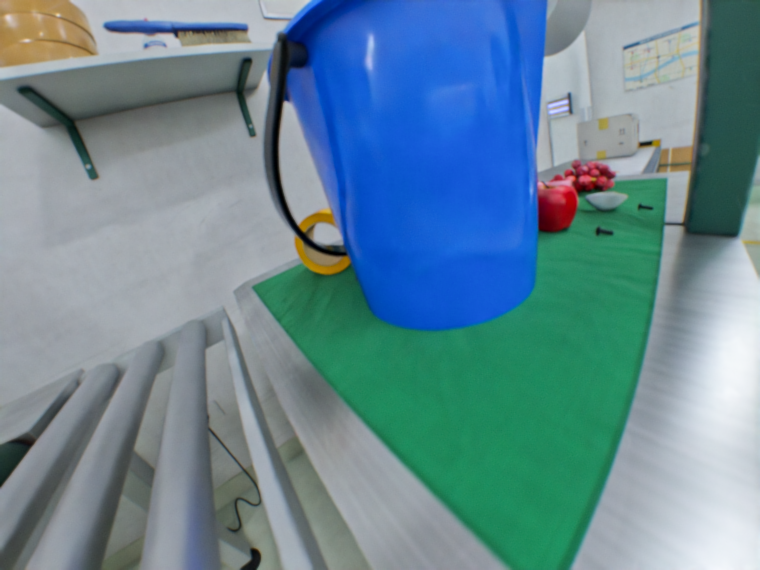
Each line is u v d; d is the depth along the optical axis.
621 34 2.181
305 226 0.425
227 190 0.663
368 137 0.169
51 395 0.295
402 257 0.206
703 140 0.194
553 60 2.838
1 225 0.385
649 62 2.110
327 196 0.242
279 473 0.174
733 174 0.184
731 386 0.095
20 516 0.136
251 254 0.731
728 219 0.199
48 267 0.445
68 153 0.438
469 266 0.196
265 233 0.746
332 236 0.878
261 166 0.706
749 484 0.063
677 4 1.731
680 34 1.817
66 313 0.475
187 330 0.395
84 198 0.470
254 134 0.667
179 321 0.634
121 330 0.550
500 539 0.081
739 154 0.176
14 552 0.120
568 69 2.758
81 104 0.395
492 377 0.162
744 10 0.136
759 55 0.141
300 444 0.909
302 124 0.211
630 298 0.180
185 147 0.581
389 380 0.188
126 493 0.376
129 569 0.578
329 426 0.165
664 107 2.182
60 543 0.107
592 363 0.142
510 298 0.216
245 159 0.676
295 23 0.135
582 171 0.488
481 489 0.101
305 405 0.191
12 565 0.116
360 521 0.107
